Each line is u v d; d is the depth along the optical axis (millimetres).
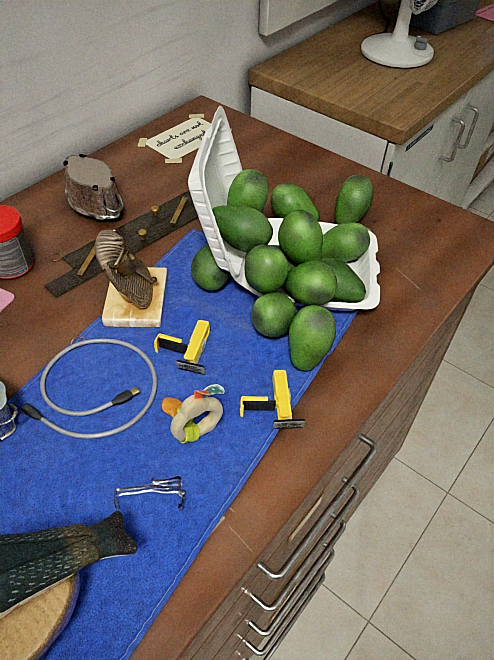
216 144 886
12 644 514
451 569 1515
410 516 1610
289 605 1014
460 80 1441
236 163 918
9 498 678
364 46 1526
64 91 1075
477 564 1525
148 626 590
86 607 600
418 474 1696
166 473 704
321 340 760
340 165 1173
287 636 1400
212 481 698
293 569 1102
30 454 717
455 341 2046
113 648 576
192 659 745
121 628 588
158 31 1181
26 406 750
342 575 1499
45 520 661
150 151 1192
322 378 811
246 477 703
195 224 1035
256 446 732
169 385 792
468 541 1566
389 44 1499
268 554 801
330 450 735
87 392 781
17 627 523
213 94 1418
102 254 791
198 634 595
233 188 896
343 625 1419
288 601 1018
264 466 718
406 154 1408
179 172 1144
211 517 668
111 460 714
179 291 914
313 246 810
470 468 1713
